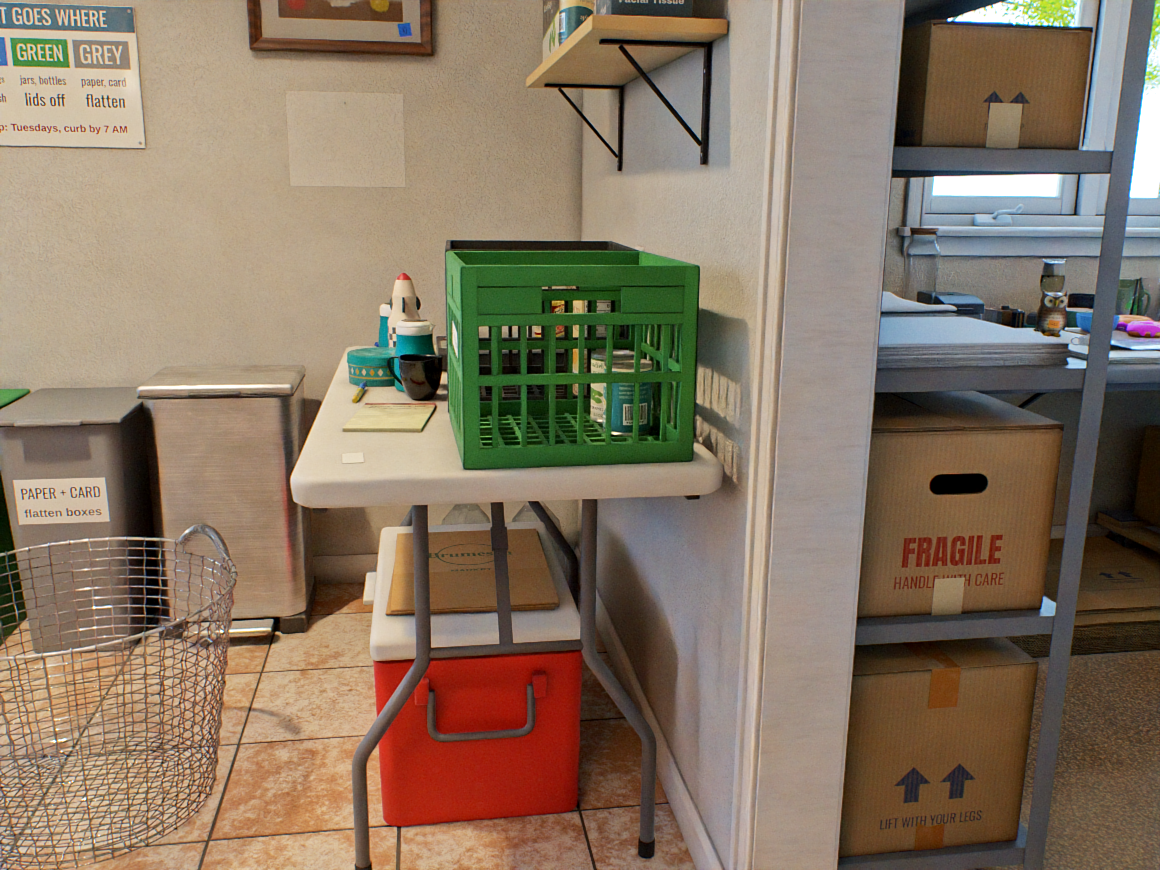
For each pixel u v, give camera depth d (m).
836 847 1.506
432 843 1.824
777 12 1.256
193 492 2.546
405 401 1.895
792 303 1.299
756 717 1.435
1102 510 3.325
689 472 1.470
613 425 1.616
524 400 1.433
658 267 1.422
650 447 1.480
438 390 2.001
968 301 2.905
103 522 2.464
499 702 1.836
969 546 1.548
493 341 1.406
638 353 1.447
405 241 2.828
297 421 2.601
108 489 2.445
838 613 1.412
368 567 3.013
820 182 1.269
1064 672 1.599
